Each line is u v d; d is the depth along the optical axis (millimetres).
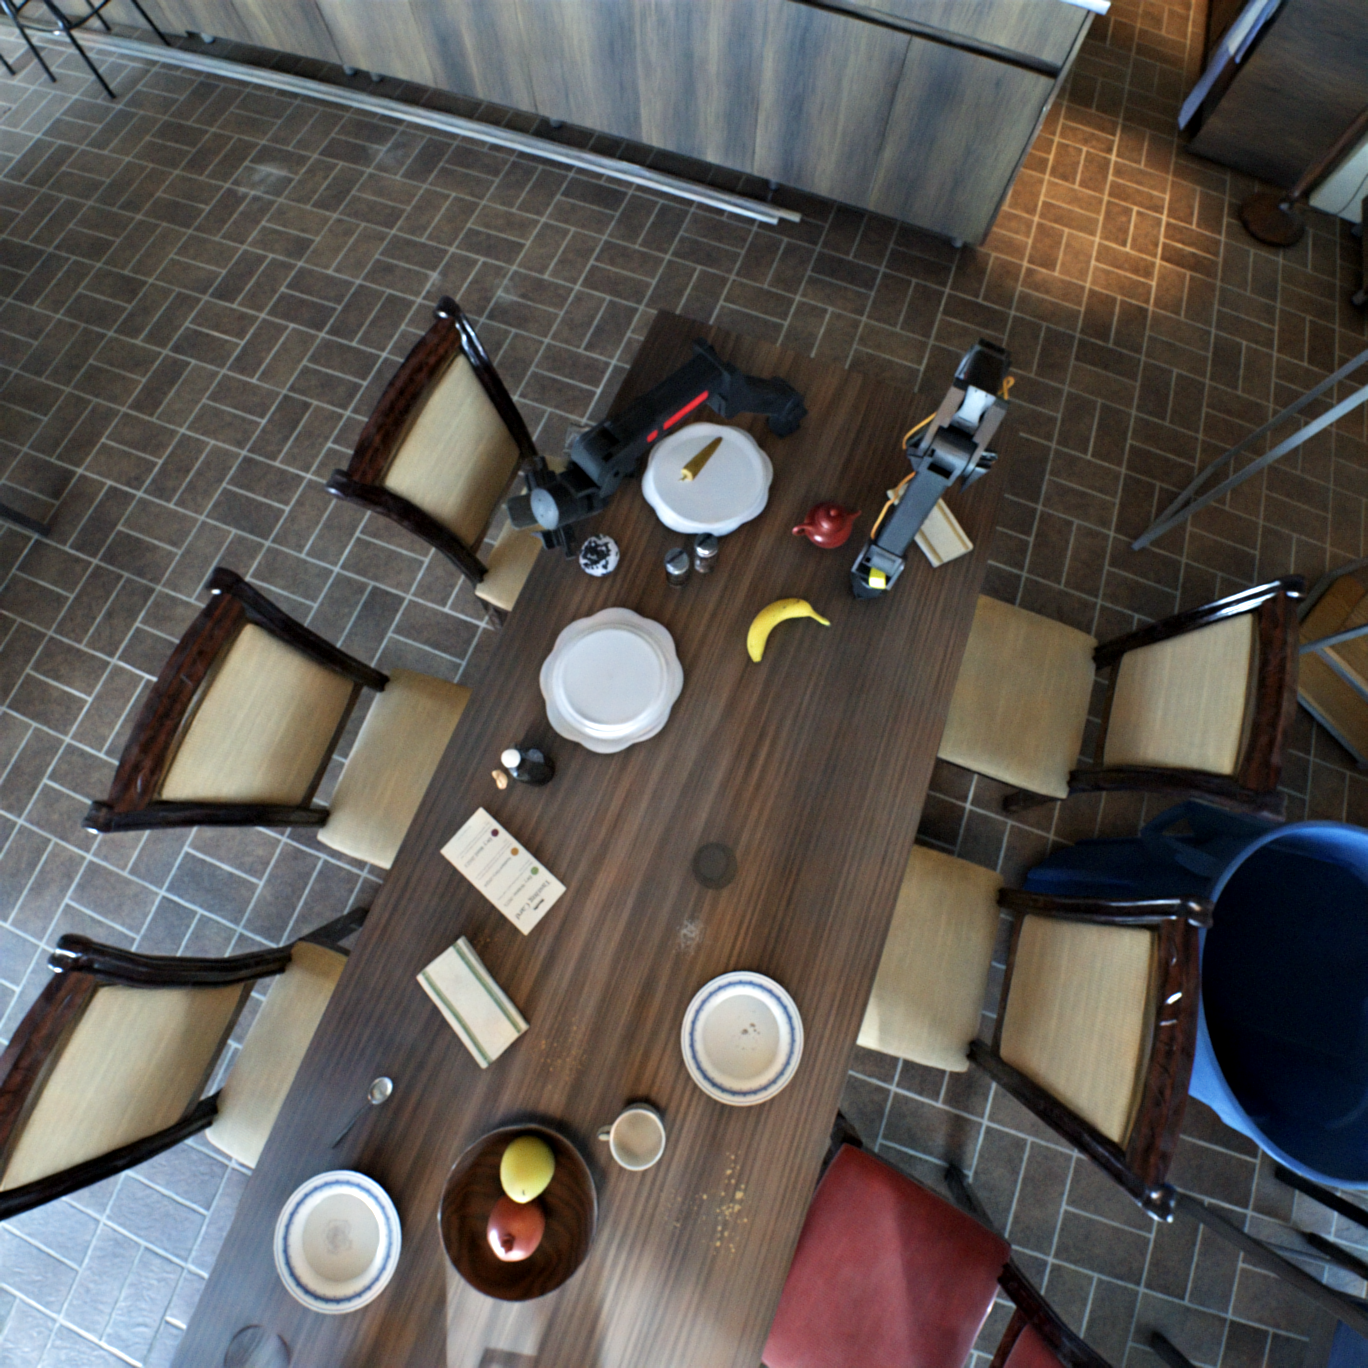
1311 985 1397
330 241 2426
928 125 2058
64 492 2102
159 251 2398
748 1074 1023
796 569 1277
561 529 1055
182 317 2312
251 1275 924
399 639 1995
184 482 2123
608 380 2279
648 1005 1054
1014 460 2240
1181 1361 1437
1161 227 2584
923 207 2323
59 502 2091
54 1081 902
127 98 2641
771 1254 959
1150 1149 886
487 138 2591
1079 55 2883
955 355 2357
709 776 1161
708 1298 940
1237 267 2541
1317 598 2105
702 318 2366
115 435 2167
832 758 1176
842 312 2394
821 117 2157
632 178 2545
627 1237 960
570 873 1108
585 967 1067
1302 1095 1246
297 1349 899
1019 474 2225
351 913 1691
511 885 1097
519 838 1121
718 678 1211
